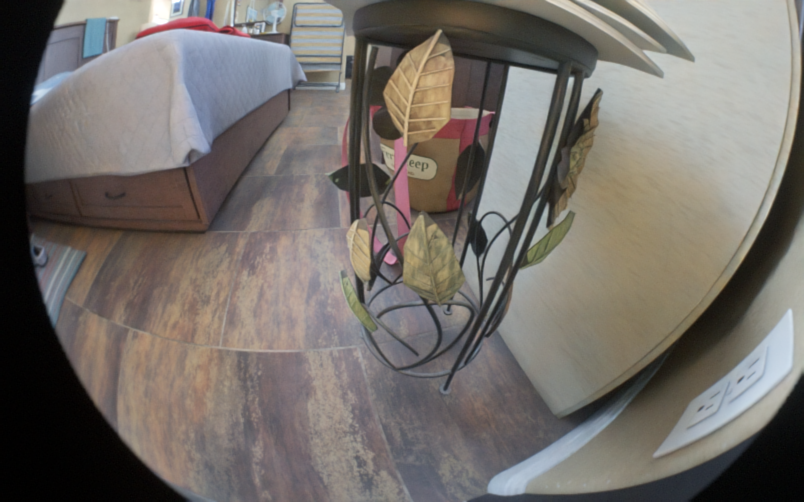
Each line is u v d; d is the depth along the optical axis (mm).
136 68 238
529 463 178
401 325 466
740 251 105
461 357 276
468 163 369
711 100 133
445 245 170
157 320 248
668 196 188
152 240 424
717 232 132
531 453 217
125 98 245
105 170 256
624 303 225
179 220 463
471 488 161
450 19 114
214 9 2183
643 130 213
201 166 493
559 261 335
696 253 151
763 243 139
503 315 339
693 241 157
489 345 442
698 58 135
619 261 241
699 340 177
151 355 169
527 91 388
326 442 209
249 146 902
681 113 167
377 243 687
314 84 3351
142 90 272
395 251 191
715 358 90
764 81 70
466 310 525
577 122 160
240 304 400
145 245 394
